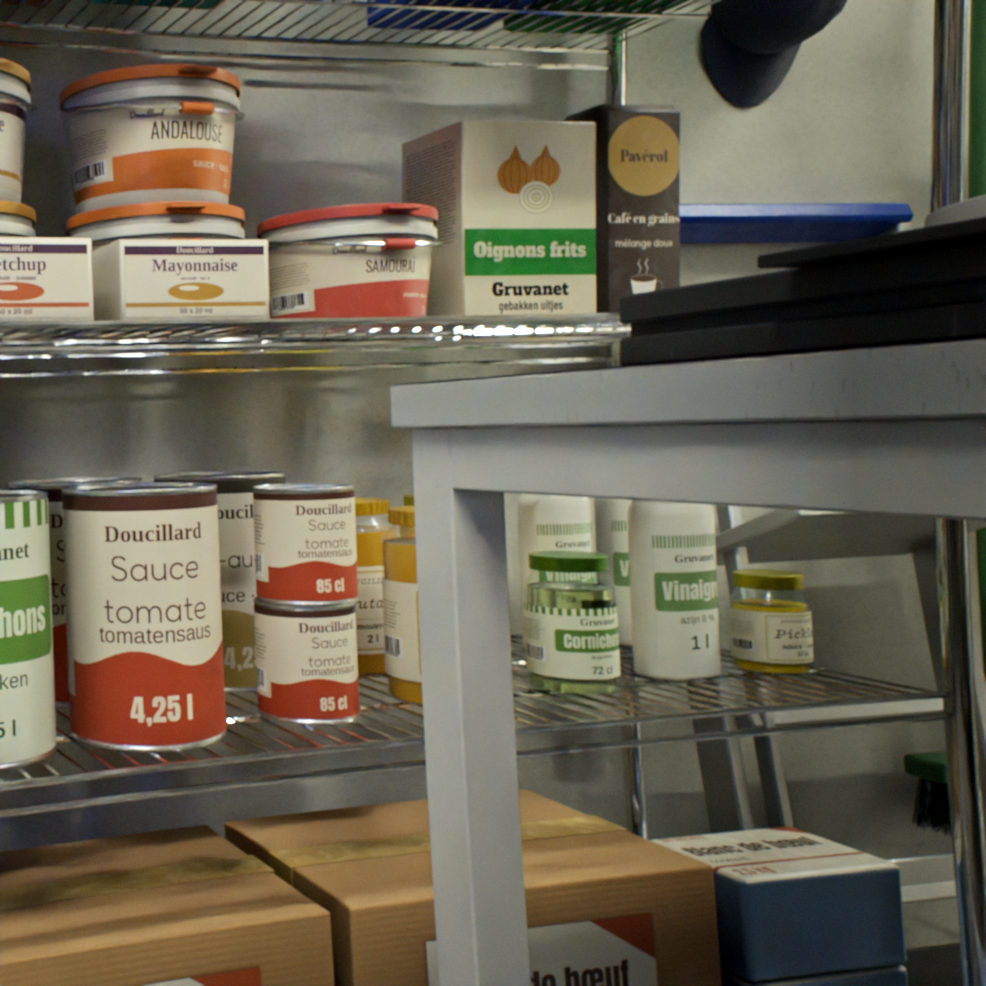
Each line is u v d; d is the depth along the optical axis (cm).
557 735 179.6
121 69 133.2
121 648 116.1
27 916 123.6
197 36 158.7
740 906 136.3
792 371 61.0
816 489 61.2
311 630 124.3
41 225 156.3
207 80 134.6
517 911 87.9
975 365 53.6
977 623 200.8
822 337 60.9
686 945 134.9
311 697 124.5
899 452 57.6
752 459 64.3
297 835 145.1
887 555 187.1
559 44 172.7
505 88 176.1
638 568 144.6
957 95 135.8
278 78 165.9
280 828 147.6
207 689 117.8
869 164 194.2
